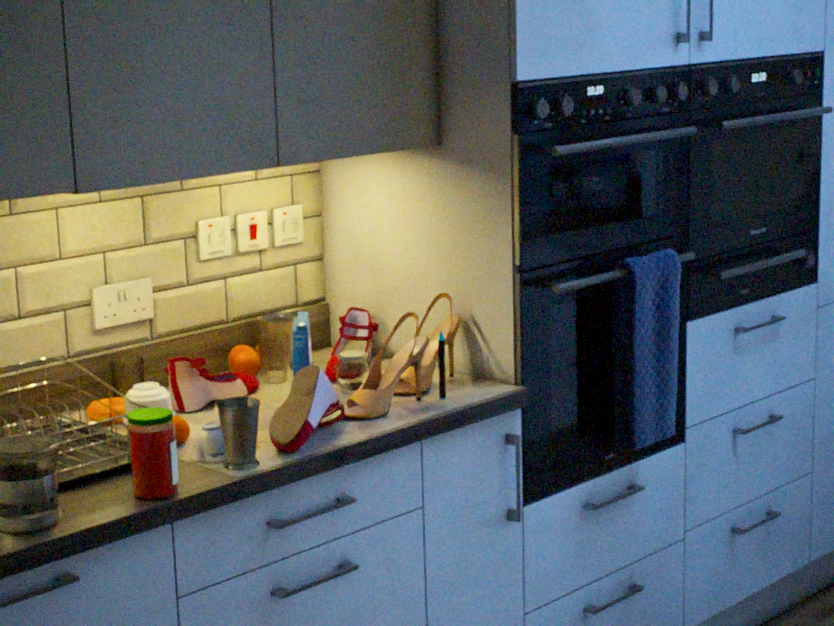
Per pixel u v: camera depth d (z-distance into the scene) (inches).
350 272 136.59
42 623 93.87
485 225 124.09
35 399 118.14
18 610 92.49
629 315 129.26
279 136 113.31
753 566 155.20
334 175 135.84
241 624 105.75
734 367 147.60
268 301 134.49
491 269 124.47
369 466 112.87
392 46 120.48
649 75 131.35
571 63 123.65
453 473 119.80
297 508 108.15
